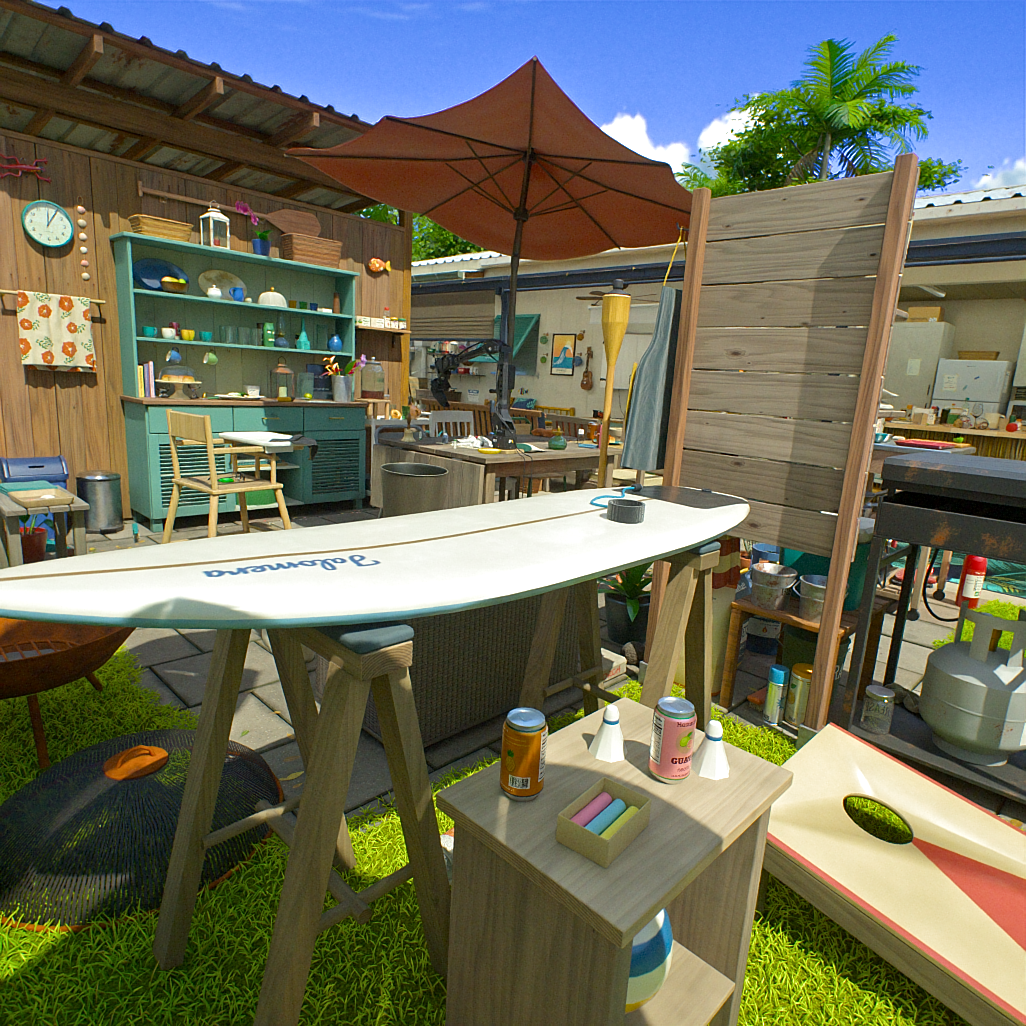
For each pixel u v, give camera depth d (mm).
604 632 3077
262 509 5209
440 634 1950
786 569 2359
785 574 2362
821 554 2086
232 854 1559
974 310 8525
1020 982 1174
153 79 4160
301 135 4628
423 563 1124
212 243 4442
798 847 1380
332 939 1344
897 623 2435
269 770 1782
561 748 1121
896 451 3447
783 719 2359
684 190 3270
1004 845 1512
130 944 1305
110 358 4340
